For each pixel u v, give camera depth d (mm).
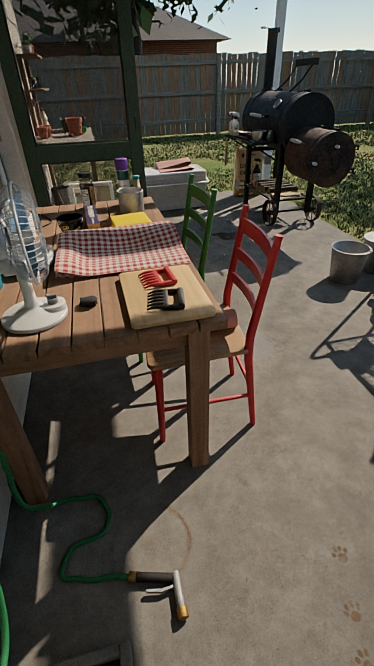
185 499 1380
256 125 3763
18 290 1221
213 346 1414
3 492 1330
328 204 4445
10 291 1213
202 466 1495
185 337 1124
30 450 1276
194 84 9571
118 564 1202
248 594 1121
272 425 1659
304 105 3189
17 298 1190
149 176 4149
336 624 1053
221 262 3134
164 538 1265
